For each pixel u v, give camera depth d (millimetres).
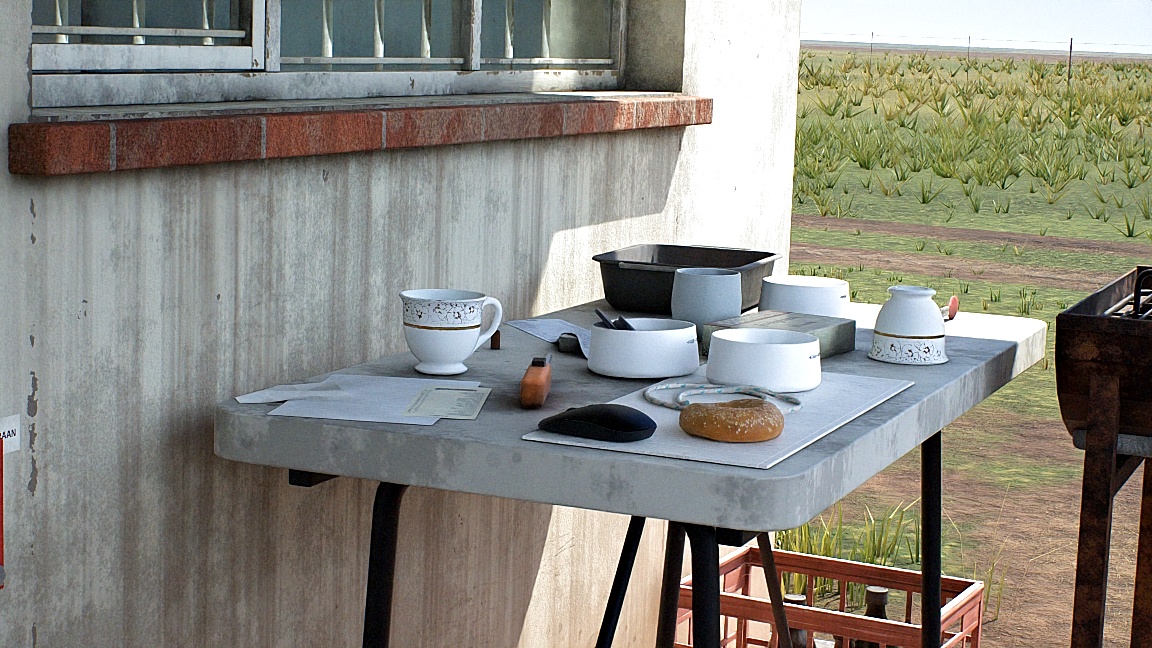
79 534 1756
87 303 1737
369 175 2169
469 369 2049
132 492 1822
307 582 2125
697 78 3069
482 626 2535
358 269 2165
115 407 1788
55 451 1715
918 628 2890
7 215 1630
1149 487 2657
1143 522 2665
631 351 2009
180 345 1872
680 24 3003
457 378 1994
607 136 2765
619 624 2972
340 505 2175
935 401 2019
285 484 2066
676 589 2677
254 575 2027
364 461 1736
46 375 1695
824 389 1989
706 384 1966
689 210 3088
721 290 2282
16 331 1654
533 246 2574
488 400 1882
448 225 2351
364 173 2159
